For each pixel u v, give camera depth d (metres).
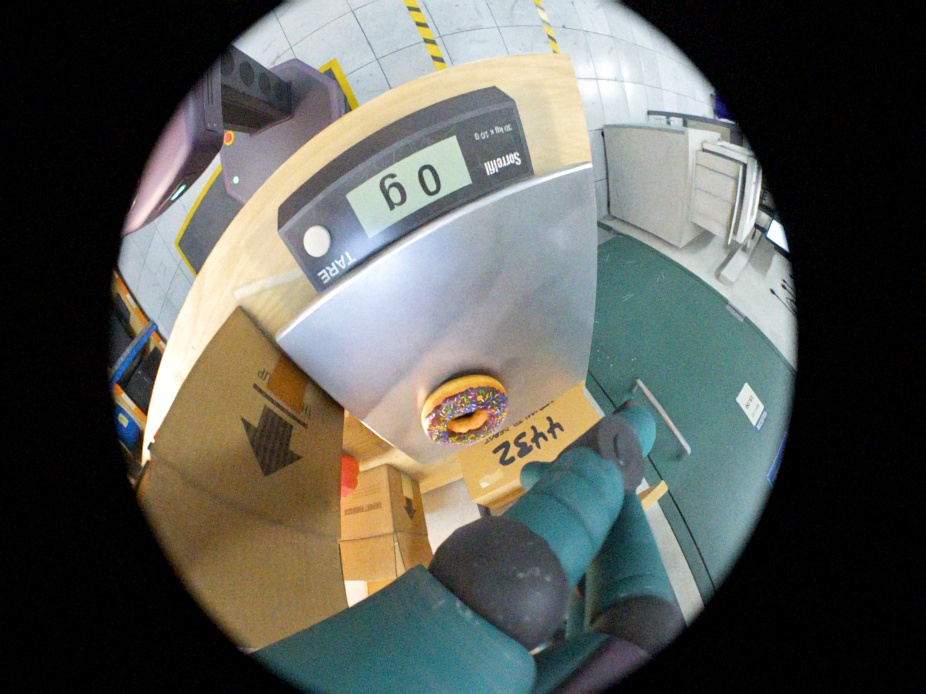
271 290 0.171
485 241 0.155
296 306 0.190
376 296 0.157
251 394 0.148
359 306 0.158
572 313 0.224
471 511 0.508
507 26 0.434
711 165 0.328
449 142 0.117
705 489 0.237
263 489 0.118
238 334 0.153
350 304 0.155
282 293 0.177
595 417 0.308
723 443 0.258
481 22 0.418
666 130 0.422
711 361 0.392
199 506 0.058
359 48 0.416
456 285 0.170
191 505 0.052
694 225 0.616
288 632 0.051
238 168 0.394
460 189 0.139
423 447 0.301
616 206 1.011
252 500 0.103
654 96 0.596
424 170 0.125
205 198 0.494
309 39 0.305
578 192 0.144
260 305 0.174
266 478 0.127
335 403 0.273
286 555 0.100
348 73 0.477
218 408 0.108
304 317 0.148
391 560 0.270
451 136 0.115
